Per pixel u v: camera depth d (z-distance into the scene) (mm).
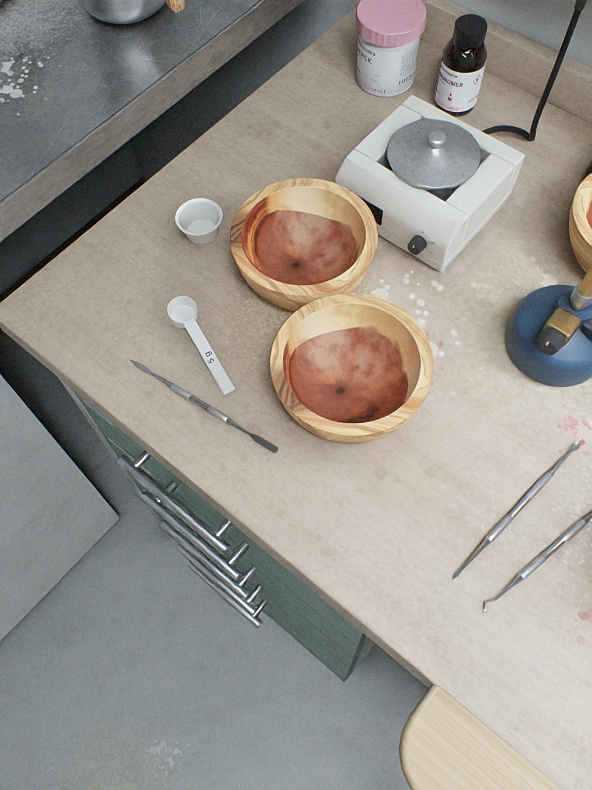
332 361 663
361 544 598
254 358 683
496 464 627
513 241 737
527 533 598
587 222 666
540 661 552
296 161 796
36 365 1637
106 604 1387
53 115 726
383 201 698
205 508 836
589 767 519
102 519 1301
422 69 858
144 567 1418
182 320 701
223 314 706
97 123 719
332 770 1247
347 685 1309
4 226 693
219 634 1356
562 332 603
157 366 682
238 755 1262
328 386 652
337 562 591
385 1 785
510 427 642
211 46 775
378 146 714
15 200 685
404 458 632
